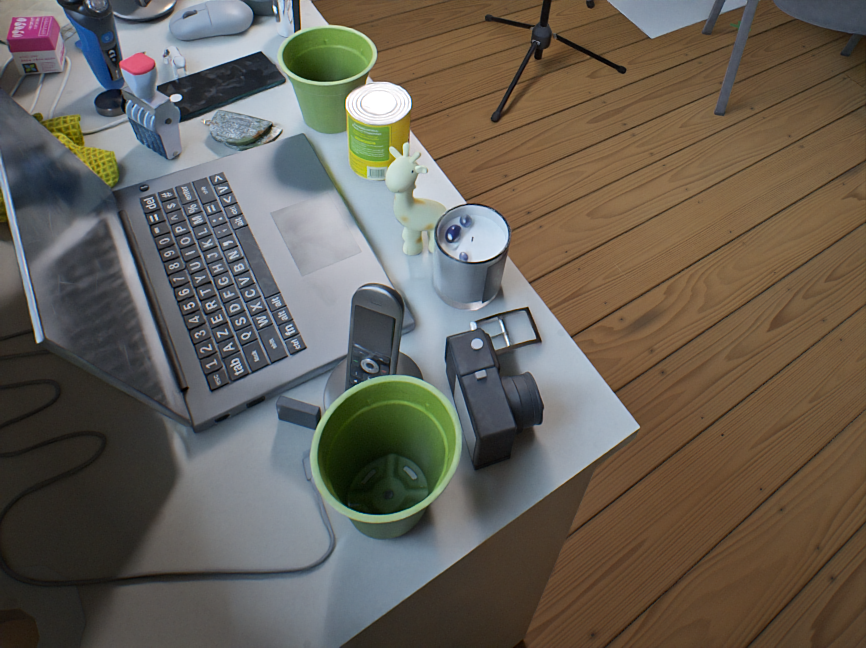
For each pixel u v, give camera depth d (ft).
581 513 4.609
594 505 4.656
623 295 5.839
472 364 2.400
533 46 7.271
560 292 5.763
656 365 5.440
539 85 7.524
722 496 4.828
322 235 2.859
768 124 7.677
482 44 7.857
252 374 2.424
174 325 2.501
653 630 4.216
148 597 1.991
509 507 2.305
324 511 2.199
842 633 4.364
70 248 2.157
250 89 3.398
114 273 2.365
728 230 6.519
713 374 5.464
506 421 2.283
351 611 2.043
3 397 2.294
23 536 2.044
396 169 2.622
